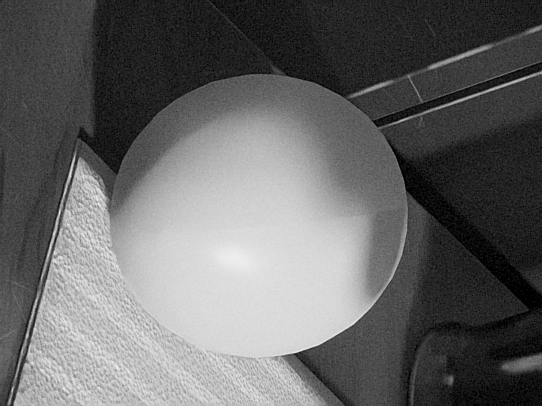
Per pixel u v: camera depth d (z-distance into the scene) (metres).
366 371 0.418
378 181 0.299
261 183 0.282
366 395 0.414
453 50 0.478
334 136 0.294
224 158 0.283
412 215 0.481
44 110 0.316
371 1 0.510
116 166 0.335
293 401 0.371
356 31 0.508
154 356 0.322
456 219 0.561
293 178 0.284
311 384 0.382
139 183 0.289
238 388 0.349
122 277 0.320
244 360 0.355
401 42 0.493
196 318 0.291
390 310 0.444
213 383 0.340
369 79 0.493
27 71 0.315
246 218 0.280
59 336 0.295
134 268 0.292
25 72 0.314
